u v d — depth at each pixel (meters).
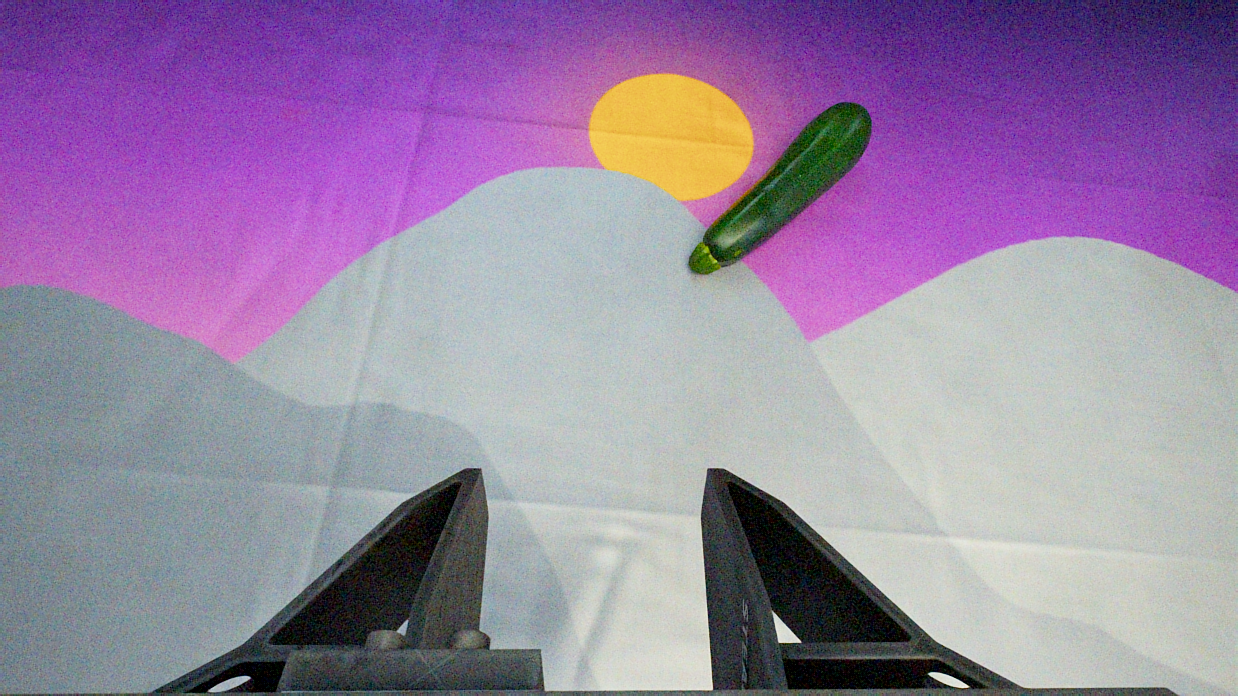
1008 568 0.442
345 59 0.592
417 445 0.447
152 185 0.519
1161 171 0.610
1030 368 0.510
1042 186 0.591
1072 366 0.514
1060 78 0.654
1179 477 0.480
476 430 0.455
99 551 0.404
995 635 0.423
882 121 0.610
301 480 0.431
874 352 0.505
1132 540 0.457
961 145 0.605
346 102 0.571
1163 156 0.619
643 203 0.549
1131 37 0.690
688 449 0.461
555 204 0.541
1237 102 0.659
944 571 0.438
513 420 0.460
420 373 0.470
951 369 0.504
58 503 0.414
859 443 0.473
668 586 0.421
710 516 0.122
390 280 0.500
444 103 0.579
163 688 0.089
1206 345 0.532
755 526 0.119
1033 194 0.586
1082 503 0.466
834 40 0.652
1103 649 0.425
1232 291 0.557
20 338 0.458
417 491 0.434
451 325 0.487
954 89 0.636
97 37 0.580
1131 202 0.591
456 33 0.616
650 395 0.476
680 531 0.436
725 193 0.560
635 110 0.592
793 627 0.120
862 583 0.102
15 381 0.445
